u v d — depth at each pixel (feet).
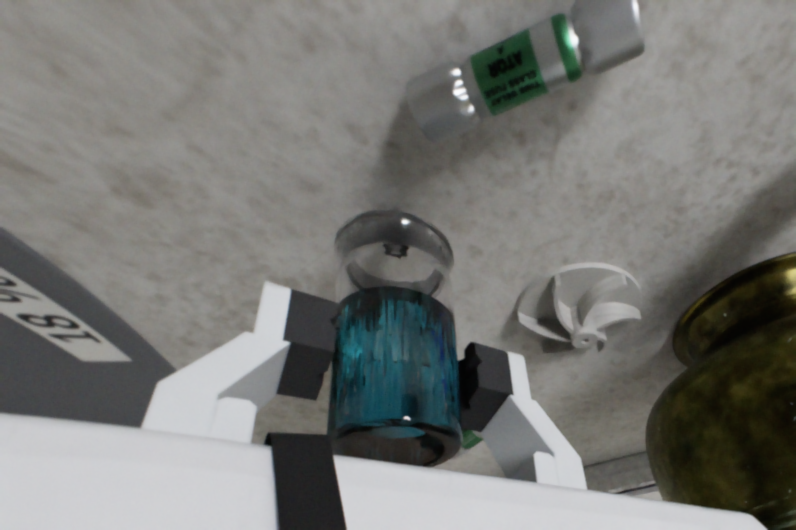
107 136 0.436
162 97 0.413
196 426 0.287
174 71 0.400
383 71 0.407
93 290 0.562
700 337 0.754
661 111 0.469
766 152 0.525
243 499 0.255
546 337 0.684
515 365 0.460
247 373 0.322
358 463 0.300
